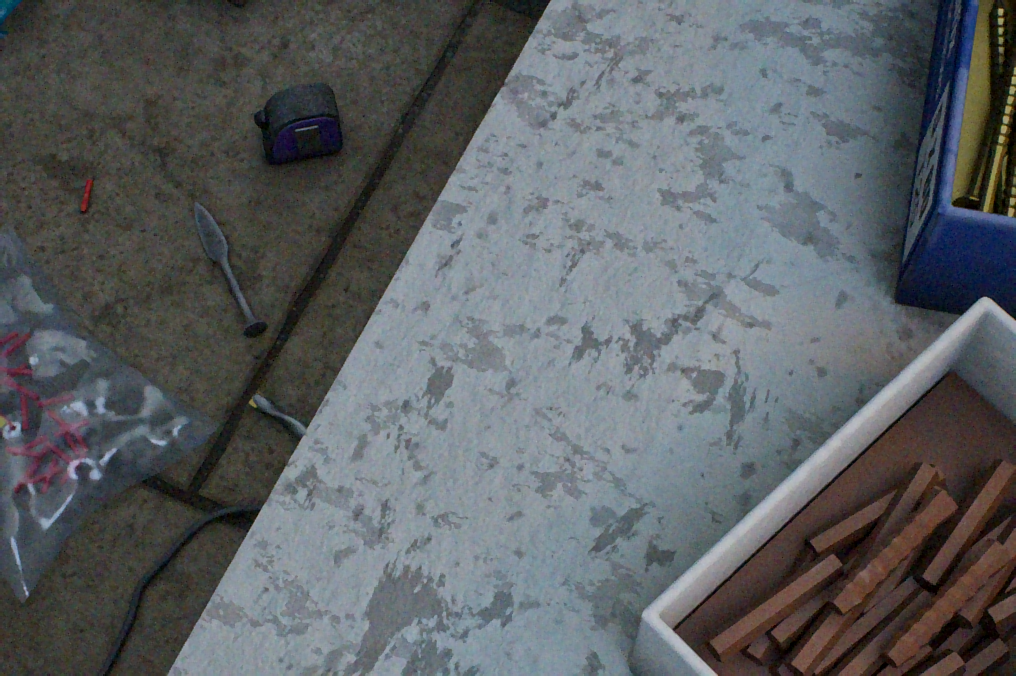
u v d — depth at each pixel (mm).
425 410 451
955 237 404
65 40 1588
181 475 1441
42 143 1551
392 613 426
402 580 430
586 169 473
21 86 1571
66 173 1540
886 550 382
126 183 1537
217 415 1460
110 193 1533
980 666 384
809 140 459
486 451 440
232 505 1432
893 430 412
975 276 420
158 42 1588
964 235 403
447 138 1551
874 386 435
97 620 1398
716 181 460
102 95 1568
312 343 1481
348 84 1572
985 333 395
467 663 415
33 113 1562
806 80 468
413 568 430
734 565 395
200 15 1598
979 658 385
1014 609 385
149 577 1401
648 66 484
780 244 448
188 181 1538
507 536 428
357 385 460
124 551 1418
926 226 409
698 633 395
